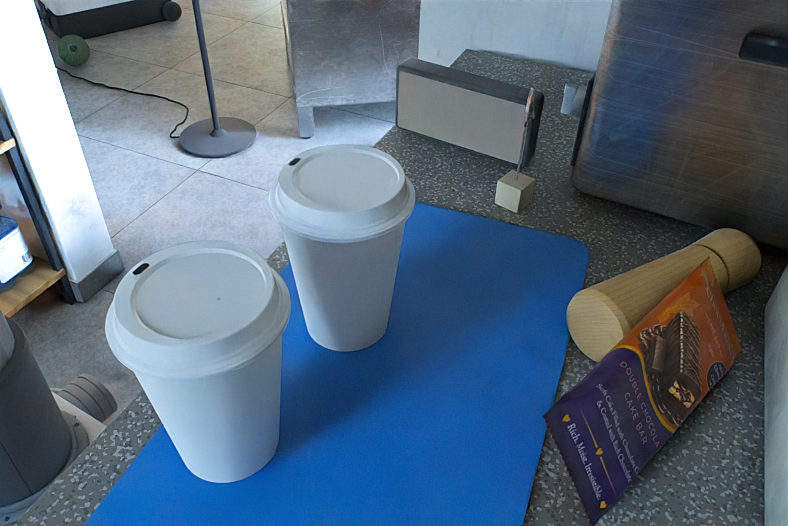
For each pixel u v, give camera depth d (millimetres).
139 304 332
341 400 449
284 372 466
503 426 435
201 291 340
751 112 510
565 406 378
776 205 541
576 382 468
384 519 385
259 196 2210
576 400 379
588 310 466
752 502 401
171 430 367
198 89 2780
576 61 873
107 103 2673
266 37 3201
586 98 577
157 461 411
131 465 408
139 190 2222
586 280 549
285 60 3010
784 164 520
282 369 468
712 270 476
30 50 1454
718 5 479
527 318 510
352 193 408
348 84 2338
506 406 447
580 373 474
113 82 2813
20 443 872
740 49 479
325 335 472
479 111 661
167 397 335
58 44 2855
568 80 829
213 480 399
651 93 537
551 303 523
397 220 406
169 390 329
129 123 2556
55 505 391
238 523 382
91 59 2979
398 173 422
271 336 332
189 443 369
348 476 406
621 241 588
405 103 703
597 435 384
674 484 409
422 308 516
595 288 464
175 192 2218
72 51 2841
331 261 413
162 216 2117
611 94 552
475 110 663
